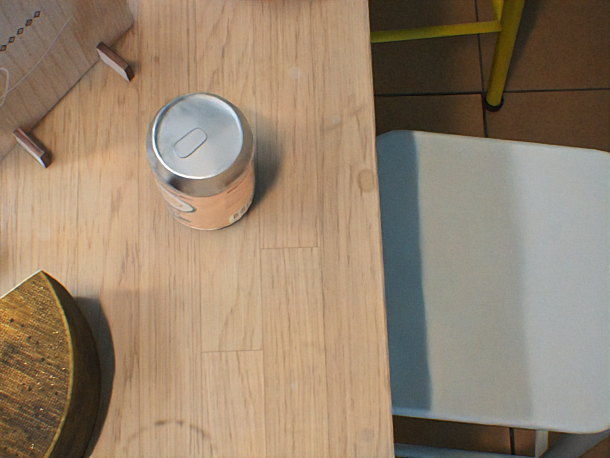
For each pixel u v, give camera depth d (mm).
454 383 1025
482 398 1022
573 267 1055
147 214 787
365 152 804
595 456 1654
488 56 1804
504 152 1081
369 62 821
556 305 1046
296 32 825
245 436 752
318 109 810
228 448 750
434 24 1815
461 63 1800
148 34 820
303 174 798
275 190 795
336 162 801
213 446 750
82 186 791
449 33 1526
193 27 823
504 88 1792
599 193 1074
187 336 767
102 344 764
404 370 1026
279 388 760
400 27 1812
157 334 767
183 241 783
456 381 1025
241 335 768
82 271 776
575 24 1823
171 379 760
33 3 689
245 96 811
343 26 827
